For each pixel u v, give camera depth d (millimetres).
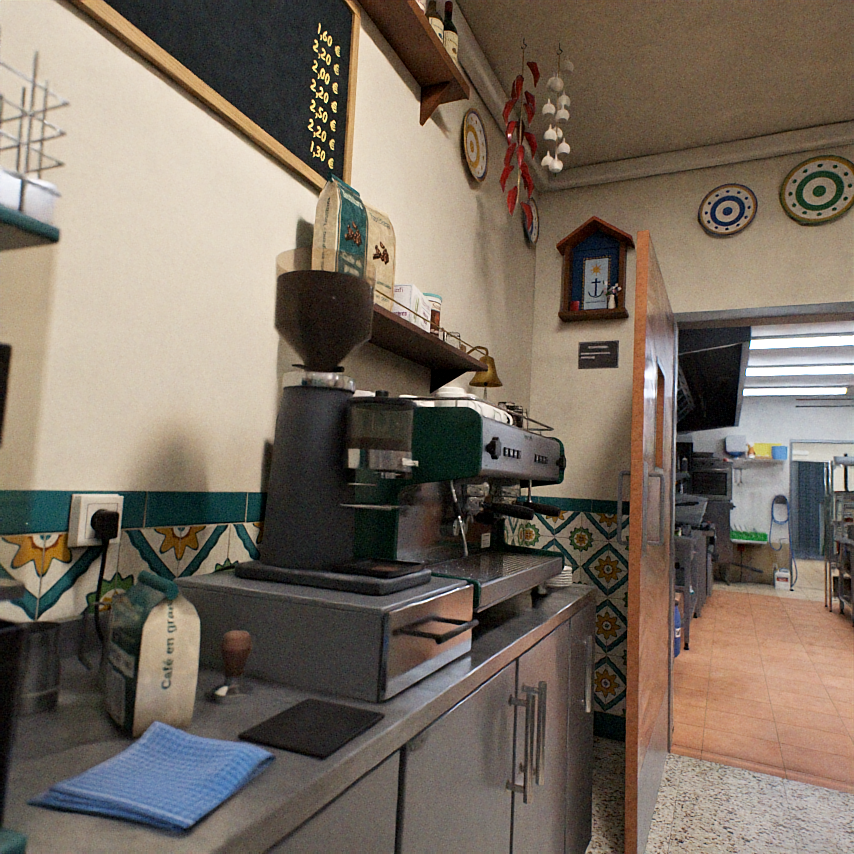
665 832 2379
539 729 1342
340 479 1146
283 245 1578
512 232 3235
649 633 2352
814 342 5961
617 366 3374
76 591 1090
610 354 3395
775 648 5414
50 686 836
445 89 2228
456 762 1038
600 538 3329
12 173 526
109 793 616
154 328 1228
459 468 1304
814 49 2545
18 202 533
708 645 5370
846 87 2766
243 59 1432
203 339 1341
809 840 2398
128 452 1178
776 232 3130
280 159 1549
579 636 1900
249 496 1474
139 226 1196
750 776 2900
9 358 489
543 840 1536
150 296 1219
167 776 659
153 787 632
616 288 3406
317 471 1125
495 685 1210
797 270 3077
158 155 1235
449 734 1010
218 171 1378
